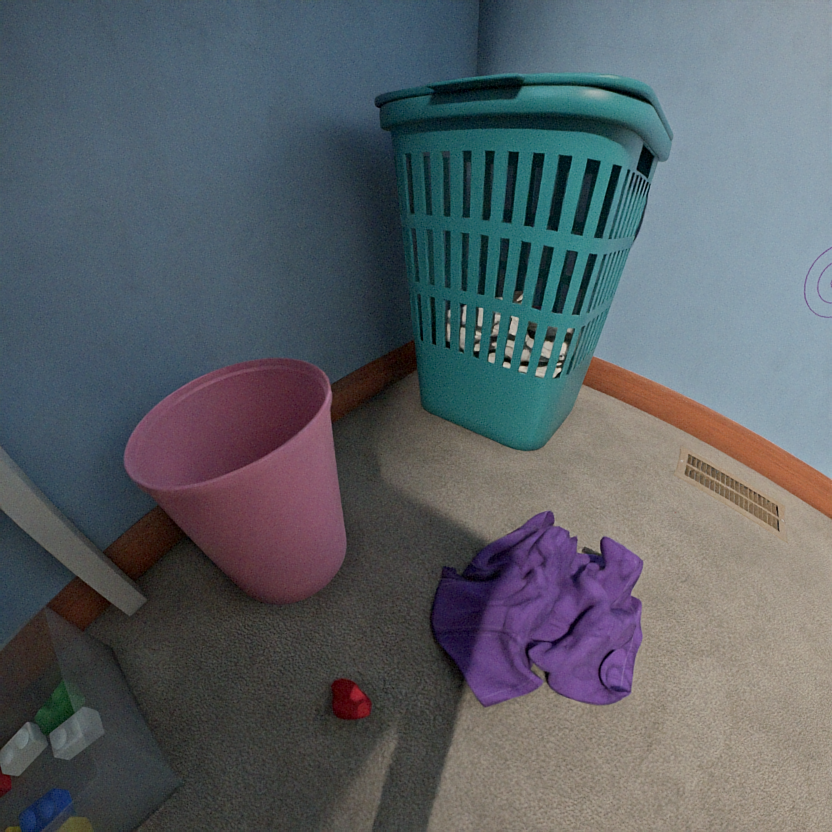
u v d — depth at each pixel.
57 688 0.347
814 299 0.363
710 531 0.529
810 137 0.222
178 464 0.390
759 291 0.424
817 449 0.504
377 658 0.427
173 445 0.378
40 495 0.294
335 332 0.597
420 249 0.454
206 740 0.361
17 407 0.260
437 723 0.379
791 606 0.431
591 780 0.329
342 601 0.474
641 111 0.195
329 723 0.380
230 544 0.337
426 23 0.295
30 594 0.352
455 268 0.449
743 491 0.590
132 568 0.481
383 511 0.566
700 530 0.531
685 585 0.469
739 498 0.628
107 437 0.371
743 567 0.482
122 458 0.402
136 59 0.153
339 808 0.324
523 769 0.344
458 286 0.470
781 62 0.181
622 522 0.544
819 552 0.492
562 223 0.320
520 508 0.564
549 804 0.319
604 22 0.259
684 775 0.317
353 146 0.385
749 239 0.380
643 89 0.174
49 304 0.238
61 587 0.392
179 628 0.448
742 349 0.512
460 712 0.386
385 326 0.689
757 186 0.316
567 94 0.200
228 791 0.328
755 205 0.337
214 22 0.167
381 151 0.422
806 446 0.519
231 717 0.380
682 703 0.368
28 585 0.346
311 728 0.376
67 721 0.328
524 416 0.582
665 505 0.566
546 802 0.320
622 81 0.172
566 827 0.302
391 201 0.504
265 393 0.422
